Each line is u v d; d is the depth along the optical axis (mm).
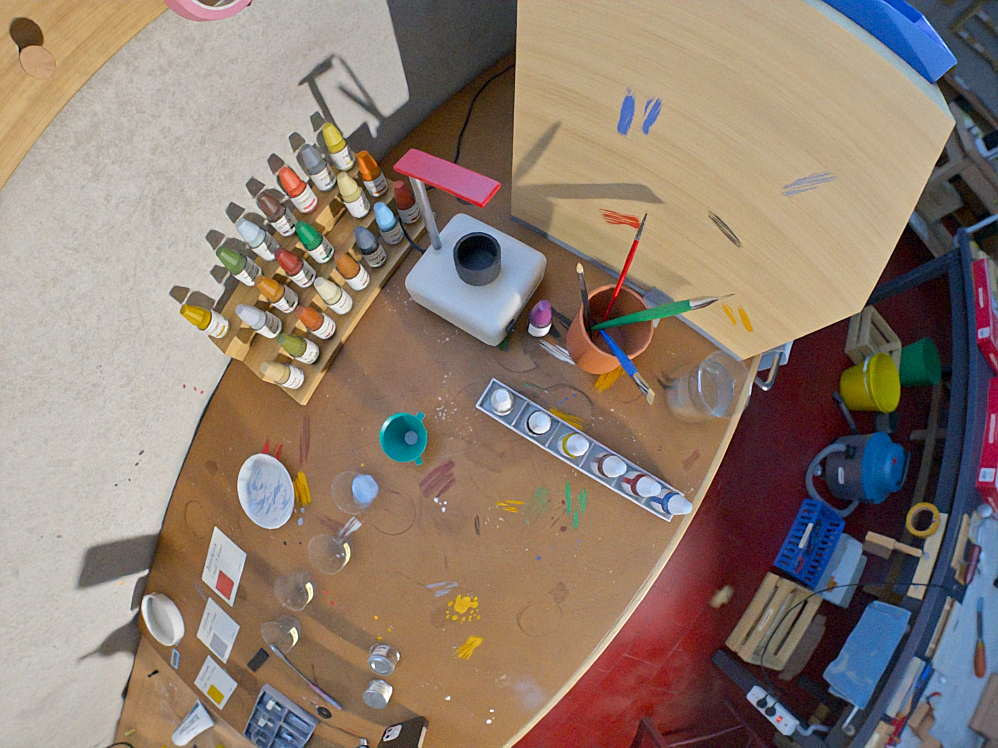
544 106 238
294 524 371
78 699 198
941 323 1279
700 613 1059
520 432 373
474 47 438
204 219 264
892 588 842
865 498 880
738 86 133
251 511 361
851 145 110
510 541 369
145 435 298
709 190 222
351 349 409
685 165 216
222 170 249
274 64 215
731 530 1119
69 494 194
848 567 985
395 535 370
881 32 64
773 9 80
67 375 172
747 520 1123
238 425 392
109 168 139
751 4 84
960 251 586
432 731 315
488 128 471
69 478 193
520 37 180
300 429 392
